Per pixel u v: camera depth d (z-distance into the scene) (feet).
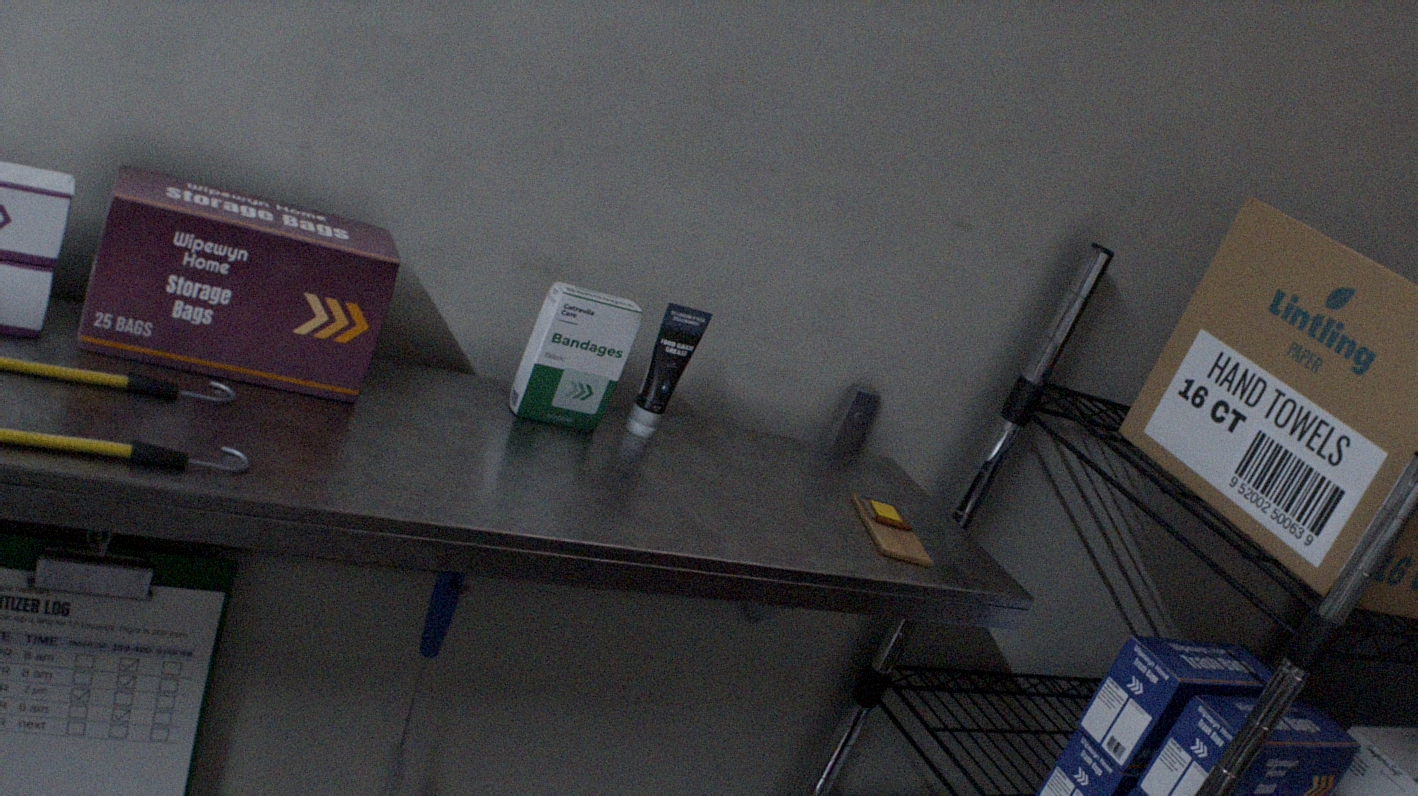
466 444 2.871
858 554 3.337
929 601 3.399
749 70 3.217
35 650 2.853
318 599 3.397
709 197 3.367
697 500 3.181
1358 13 4.185
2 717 2.882
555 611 3.859
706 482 3.307
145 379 2.366
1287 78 4.189
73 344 2.407
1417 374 3.299
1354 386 3.446
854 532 3.458
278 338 2.613
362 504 2.429
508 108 2.945
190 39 2.449
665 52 3.072
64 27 2.268
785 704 4.622
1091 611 5.264
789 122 3.362
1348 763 4.010
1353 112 4.445
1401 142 4.669
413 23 2.708
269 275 2.530
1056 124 3.816
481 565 2.615
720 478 3.373
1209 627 5.802
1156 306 4.477
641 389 3.347
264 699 3.469
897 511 3.690
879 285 3.819
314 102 2.686
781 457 3.717
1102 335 4.419
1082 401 4.550
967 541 3.790
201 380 2.546
